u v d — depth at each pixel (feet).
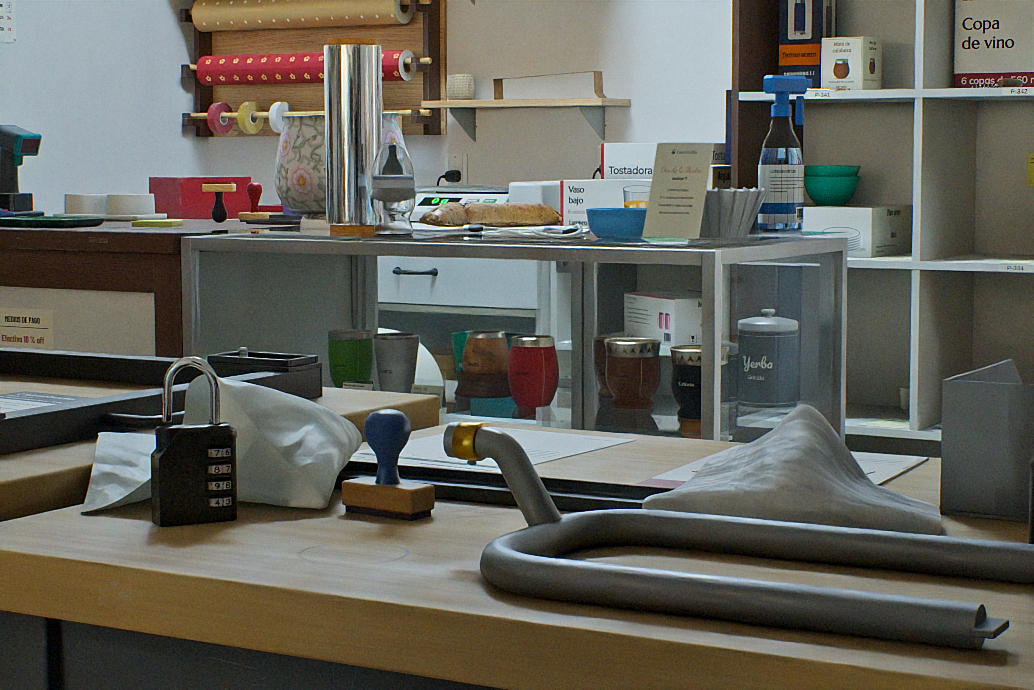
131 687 3.804
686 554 3.701
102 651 3.834
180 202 17.740
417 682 3.464
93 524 4.013
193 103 19.262
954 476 4.076
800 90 10.746
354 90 10.905
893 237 15.412
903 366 16.026
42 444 4.605
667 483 4.452
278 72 18.388
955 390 4.060
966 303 15.542
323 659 3.393
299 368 5.459
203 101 19.222
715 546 3.694
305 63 18.221
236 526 3.988
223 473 4.026
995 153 15.503
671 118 16.926
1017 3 14.612
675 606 3.195
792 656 2.956
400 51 17.762
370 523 4.017
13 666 3.904
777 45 15.762
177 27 19.010
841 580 3.475
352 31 18.450
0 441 4.488
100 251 11.480
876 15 15.899
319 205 11.381
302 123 11.392
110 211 12.907
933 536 3.516
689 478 4.519
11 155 13.522
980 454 4.045
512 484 3.691
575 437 5.197
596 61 17.245
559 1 17.381
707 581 3.178
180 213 17.749
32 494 4.222
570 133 17.434
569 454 4.906
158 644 3.760
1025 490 4.003
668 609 3.207
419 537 3.870
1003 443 4.018
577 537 3.698
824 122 16.196
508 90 17.716
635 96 17.082
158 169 18.870
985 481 4.044
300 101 18.817
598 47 17.224
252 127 18.722
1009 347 15.573
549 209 11.785
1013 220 15.474
